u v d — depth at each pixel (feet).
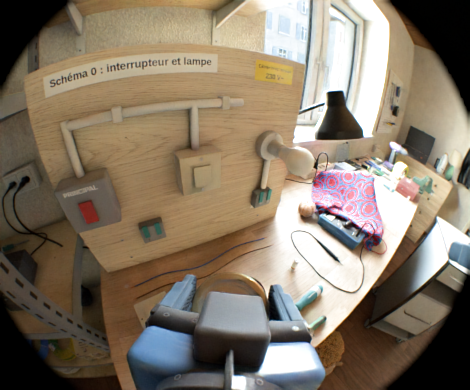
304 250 1.672
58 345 1.168
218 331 0.193
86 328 0.837
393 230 1.861
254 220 1.930
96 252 1.164
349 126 1.106
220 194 1.481
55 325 0.571
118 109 0.736
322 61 2.901
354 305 1.138
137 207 1.165
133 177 1.041
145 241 1.258
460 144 2.996
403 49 2.904
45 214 1.379
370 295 3.613
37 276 0.897
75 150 0.731
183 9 1.061
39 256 1.059
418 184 2.806
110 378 1.861
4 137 0.763
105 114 0.722
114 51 0.608
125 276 1.331
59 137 0.678
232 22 1.316
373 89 3.500
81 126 0.685
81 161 0.815
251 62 0.979
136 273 1.373
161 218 1.293
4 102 0.389
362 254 1.587
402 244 5.002
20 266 0.718
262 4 0.955
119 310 1.070
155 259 1.519
